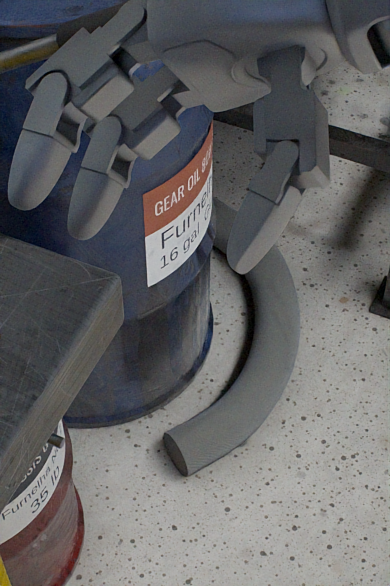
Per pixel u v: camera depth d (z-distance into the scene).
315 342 1.591
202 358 1.548
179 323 1.415
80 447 1.469
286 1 0.421
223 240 1.664
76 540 1.344
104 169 0.487
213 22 0.420
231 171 1.836
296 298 1.580
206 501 1.413
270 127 0.432
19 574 1.217
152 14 0.425
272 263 1.605
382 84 2.000
